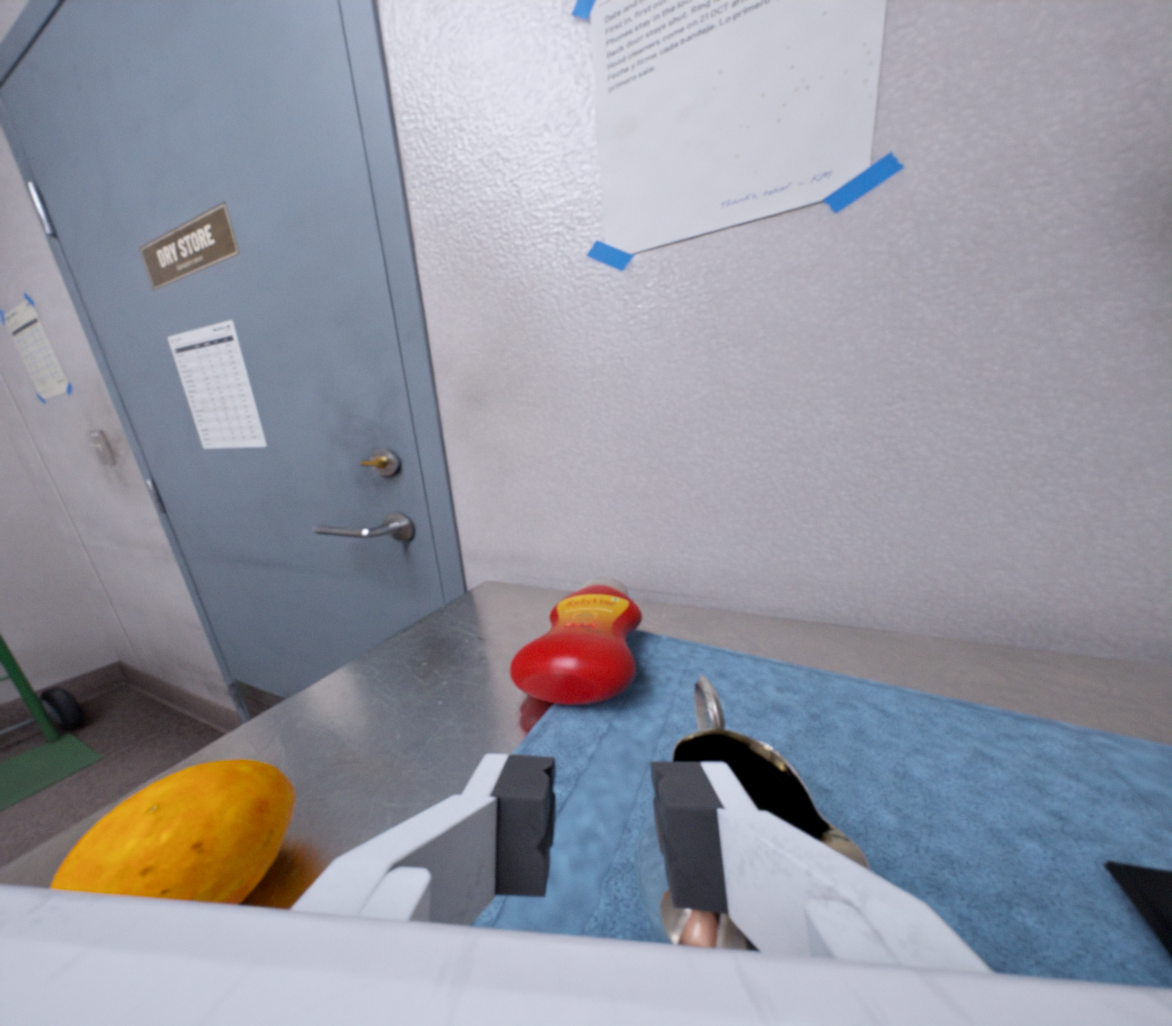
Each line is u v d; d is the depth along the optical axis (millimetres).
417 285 469
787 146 304
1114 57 236
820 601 399
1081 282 267
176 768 221
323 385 584
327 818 187
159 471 875
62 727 1222
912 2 260
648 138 337
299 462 663
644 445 423
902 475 340
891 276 304
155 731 1214
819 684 269
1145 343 264
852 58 277
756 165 314
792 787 124
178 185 578
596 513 471
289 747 234
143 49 527
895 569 363
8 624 1237
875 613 382
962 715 234
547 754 217
